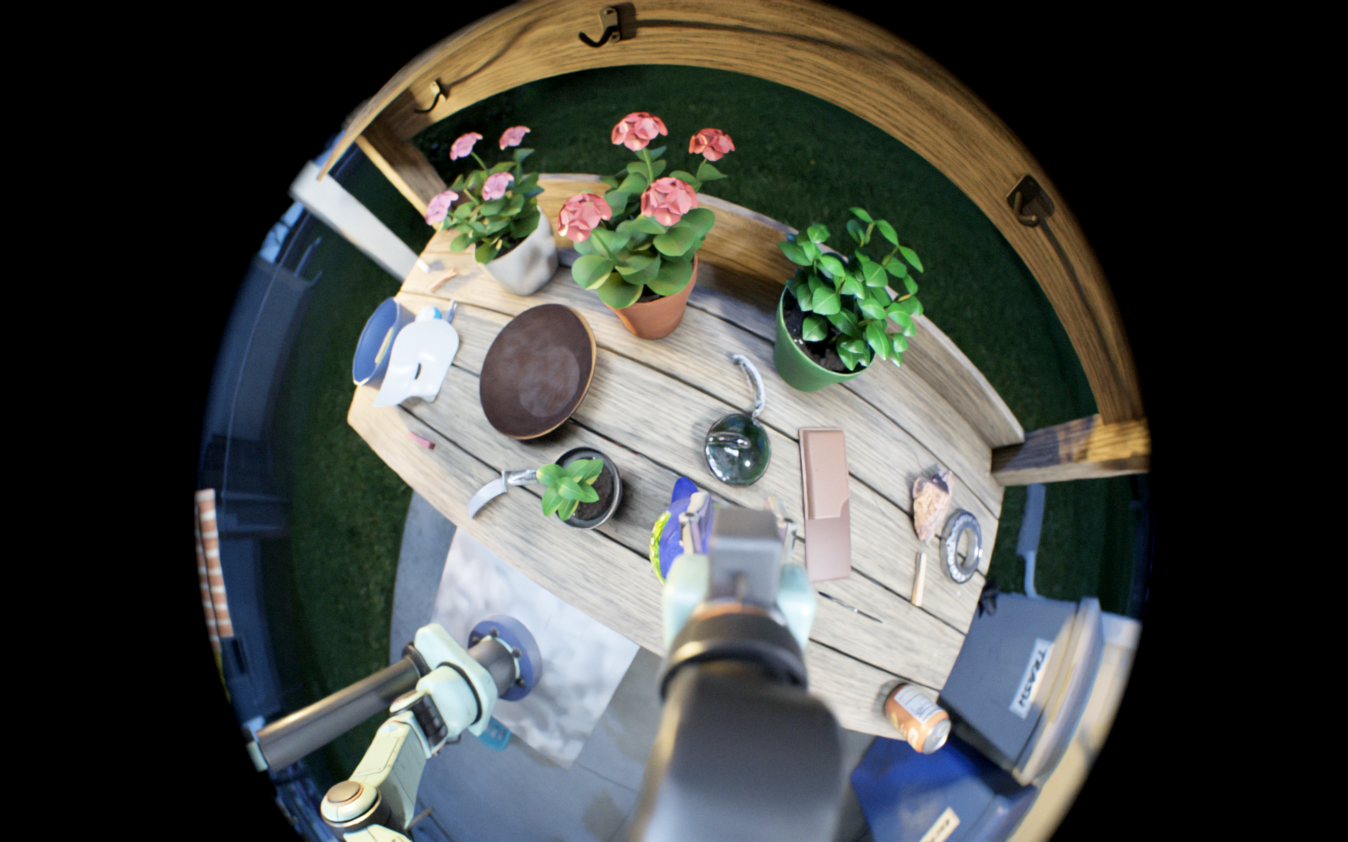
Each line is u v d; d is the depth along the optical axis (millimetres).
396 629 1309
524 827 1256
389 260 526
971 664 780
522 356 391
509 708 561
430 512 1298
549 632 558
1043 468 224
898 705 330
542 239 319
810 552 377
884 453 376
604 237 215
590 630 554
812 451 364
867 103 76
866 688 372
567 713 554
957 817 385
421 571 1298
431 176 269
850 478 379
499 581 564
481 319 409
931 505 334
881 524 376
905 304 209
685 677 58
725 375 388
